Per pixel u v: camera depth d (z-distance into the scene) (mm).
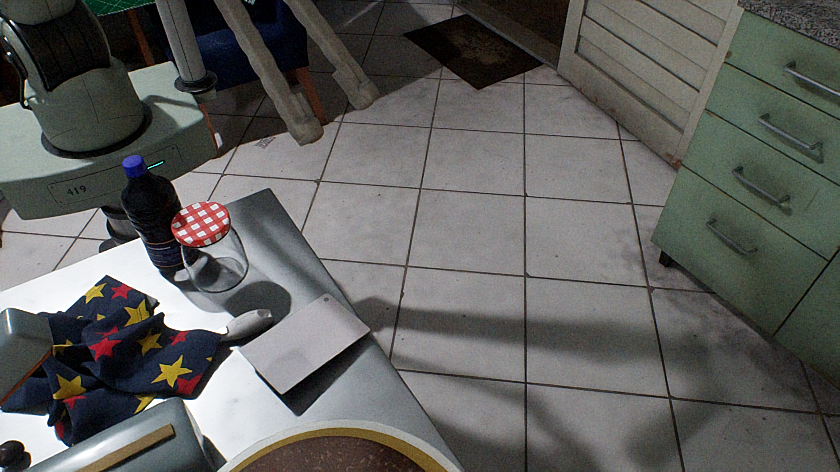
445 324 1735
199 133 1158
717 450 1459
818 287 1393
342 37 2964
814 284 1398
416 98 2570
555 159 2263
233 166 2262
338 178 2203
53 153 1073
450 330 1720
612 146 2314
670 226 1720
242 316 682
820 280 1381
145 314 704
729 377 1600
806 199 1331
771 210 1417
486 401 1561
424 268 1888
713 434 1488
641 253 1919
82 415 593
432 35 2946
